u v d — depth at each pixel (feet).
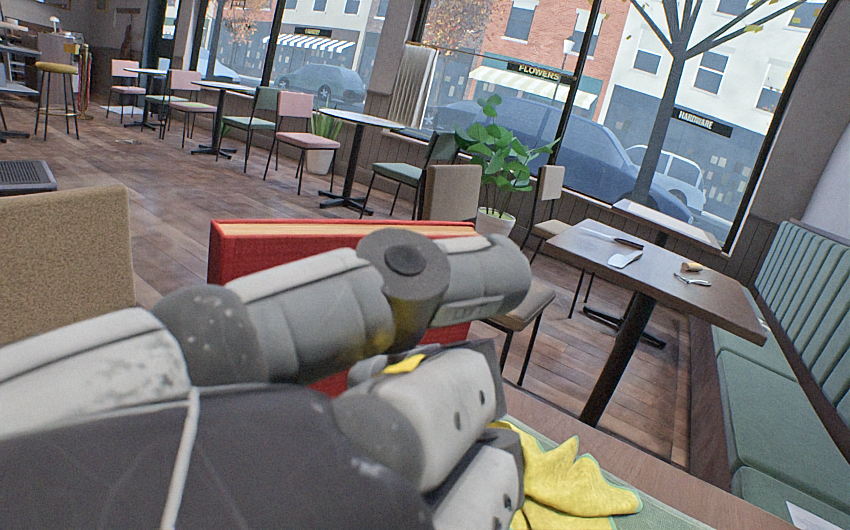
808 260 6.492
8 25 10.341
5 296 1.707
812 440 3.701
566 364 7.305
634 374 7.509
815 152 8.865
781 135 9.175
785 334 6.876
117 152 12.886
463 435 0.184
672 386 7.401
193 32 19.453
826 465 3.348
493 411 0.233
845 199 7.241
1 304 1.698
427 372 0.188
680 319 10.850
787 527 1.282
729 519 1.274
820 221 8.067
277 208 11.104
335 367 0.195
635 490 1.331
